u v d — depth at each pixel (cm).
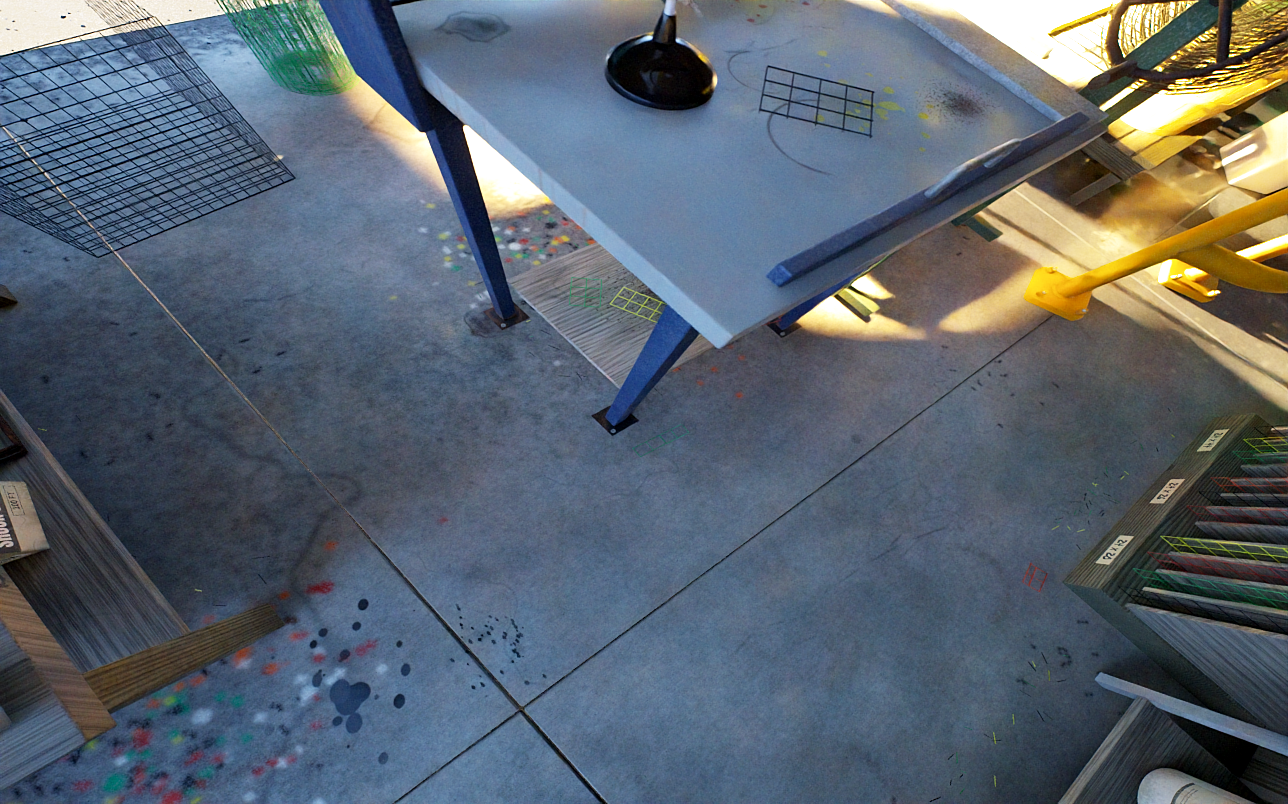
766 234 46.9
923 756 108.1
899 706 111.1
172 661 72.2
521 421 121.6
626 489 119.5
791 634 113.1
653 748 100.5
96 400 108.0
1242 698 112.0
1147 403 156.5
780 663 110.4
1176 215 195.7
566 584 109.4
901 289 157.7
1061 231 180.9
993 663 118.1
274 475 108.1
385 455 113.4
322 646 98.0
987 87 61.9
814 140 53.0
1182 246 130.7
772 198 48.8
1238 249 193.9
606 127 48.7
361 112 149.3
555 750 98.0
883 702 110.9
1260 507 123.3
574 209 46.4
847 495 128.2
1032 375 153.2
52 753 54.4
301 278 126.2
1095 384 156.0
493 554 109.3
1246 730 94.1
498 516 112.4
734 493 123.5
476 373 124.3
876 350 147.1
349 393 117.3
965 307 159.3
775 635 112.5
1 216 119.7
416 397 119.6
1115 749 103.9
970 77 62.1
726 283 44.0
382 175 142.0
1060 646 122.3
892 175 52.9
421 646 100.6
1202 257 131.0
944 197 49.4
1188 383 162.7
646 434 125.5
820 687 109.9
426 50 48.7
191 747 89.2
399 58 47.3
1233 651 103.6
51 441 103.6
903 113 57.2
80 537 88.6
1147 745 105.3
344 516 107.3
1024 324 160.7
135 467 104.4
